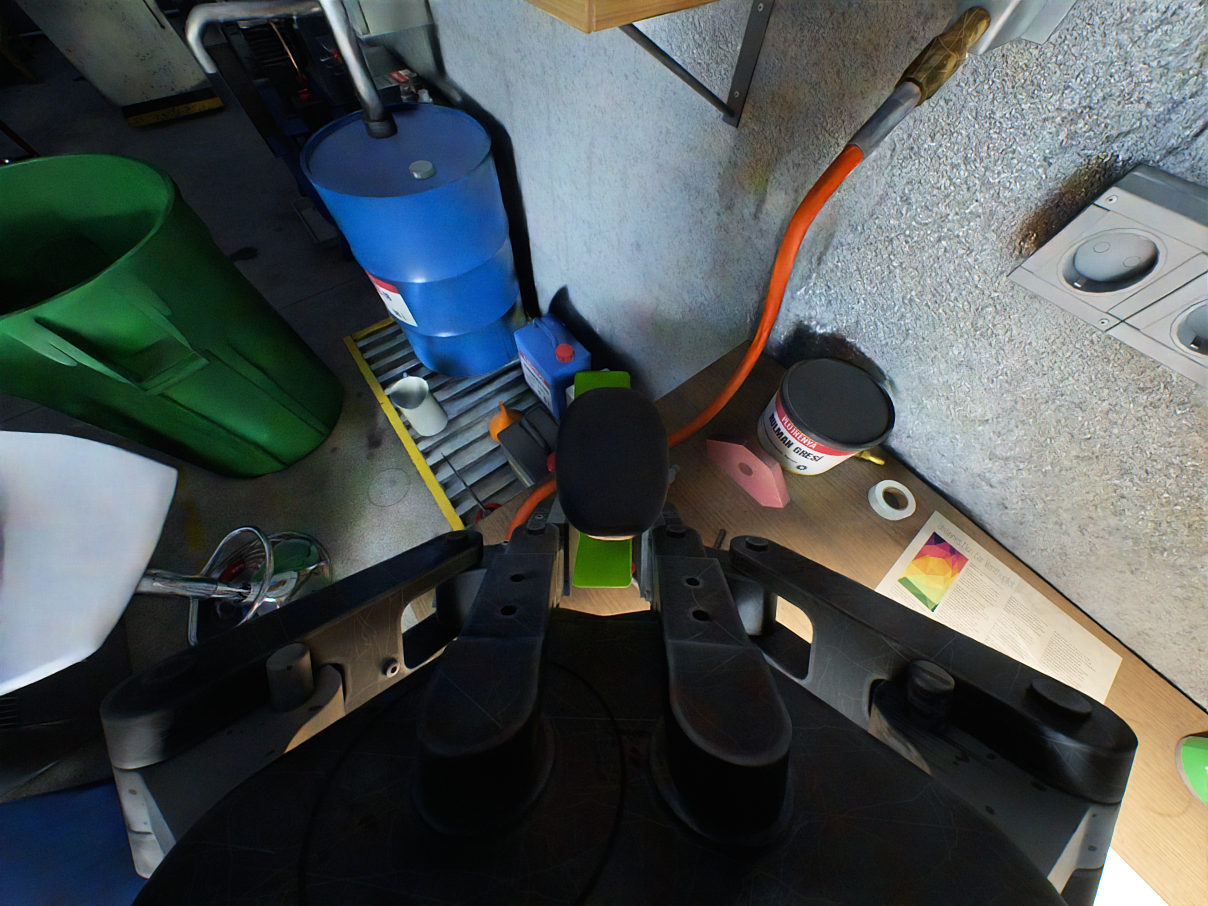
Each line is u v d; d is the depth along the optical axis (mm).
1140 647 413
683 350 794
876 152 370
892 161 364
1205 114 234
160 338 872
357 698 68
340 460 1404
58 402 856
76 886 751
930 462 492
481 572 89
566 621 65
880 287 430
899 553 457
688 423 514
